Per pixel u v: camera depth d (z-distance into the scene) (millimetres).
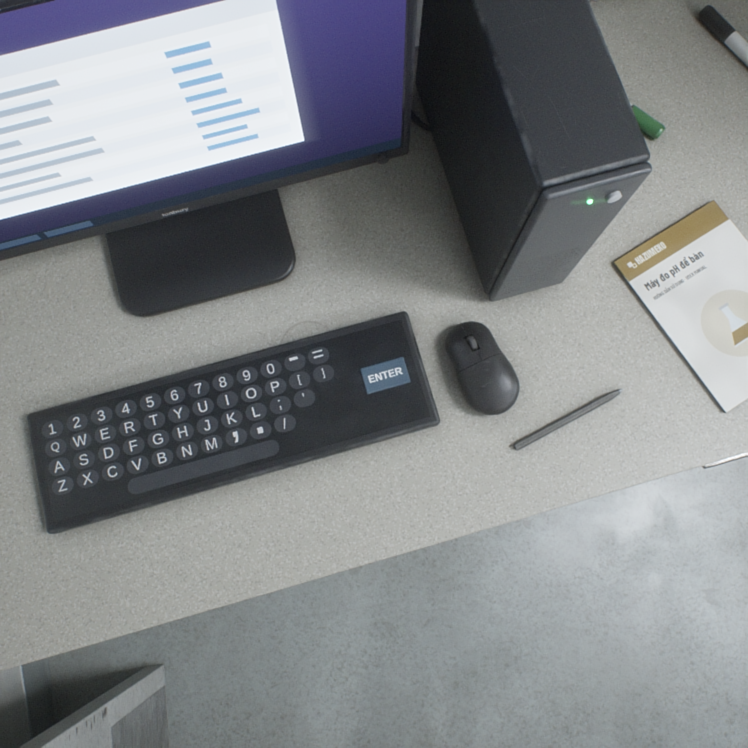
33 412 744
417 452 746
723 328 766
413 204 809
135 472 726
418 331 775
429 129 824
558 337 772
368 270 792
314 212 808
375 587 1435
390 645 1410
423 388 743
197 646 1413
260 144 617
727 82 839
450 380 763
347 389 743
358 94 588
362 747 1369
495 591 1430
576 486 737
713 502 1465
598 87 536
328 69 547
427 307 781
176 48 483
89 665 1408
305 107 585
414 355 751
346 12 495
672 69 844
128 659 1409
